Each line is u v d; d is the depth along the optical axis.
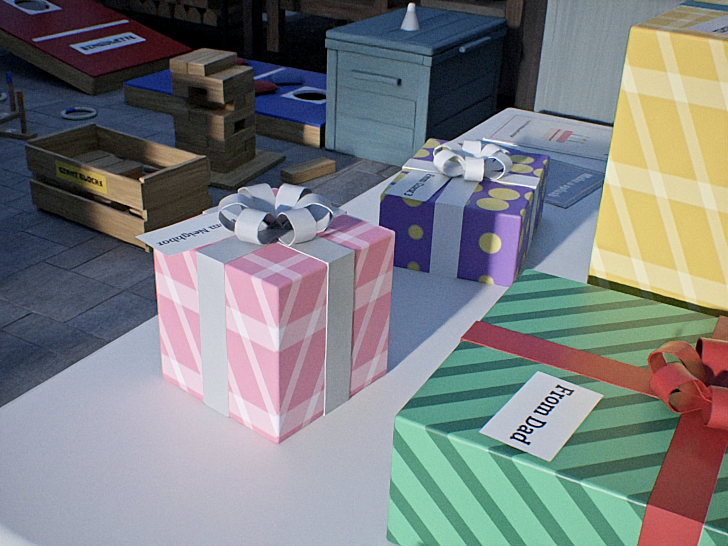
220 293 0.487
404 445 0.407
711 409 0.392
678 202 0.508
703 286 0.518
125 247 2.394
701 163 0.493
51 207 2.524
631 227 0.530
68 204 2.473
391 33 2.957
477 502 0.400
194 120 2.826
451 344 0.606
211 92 2.761
